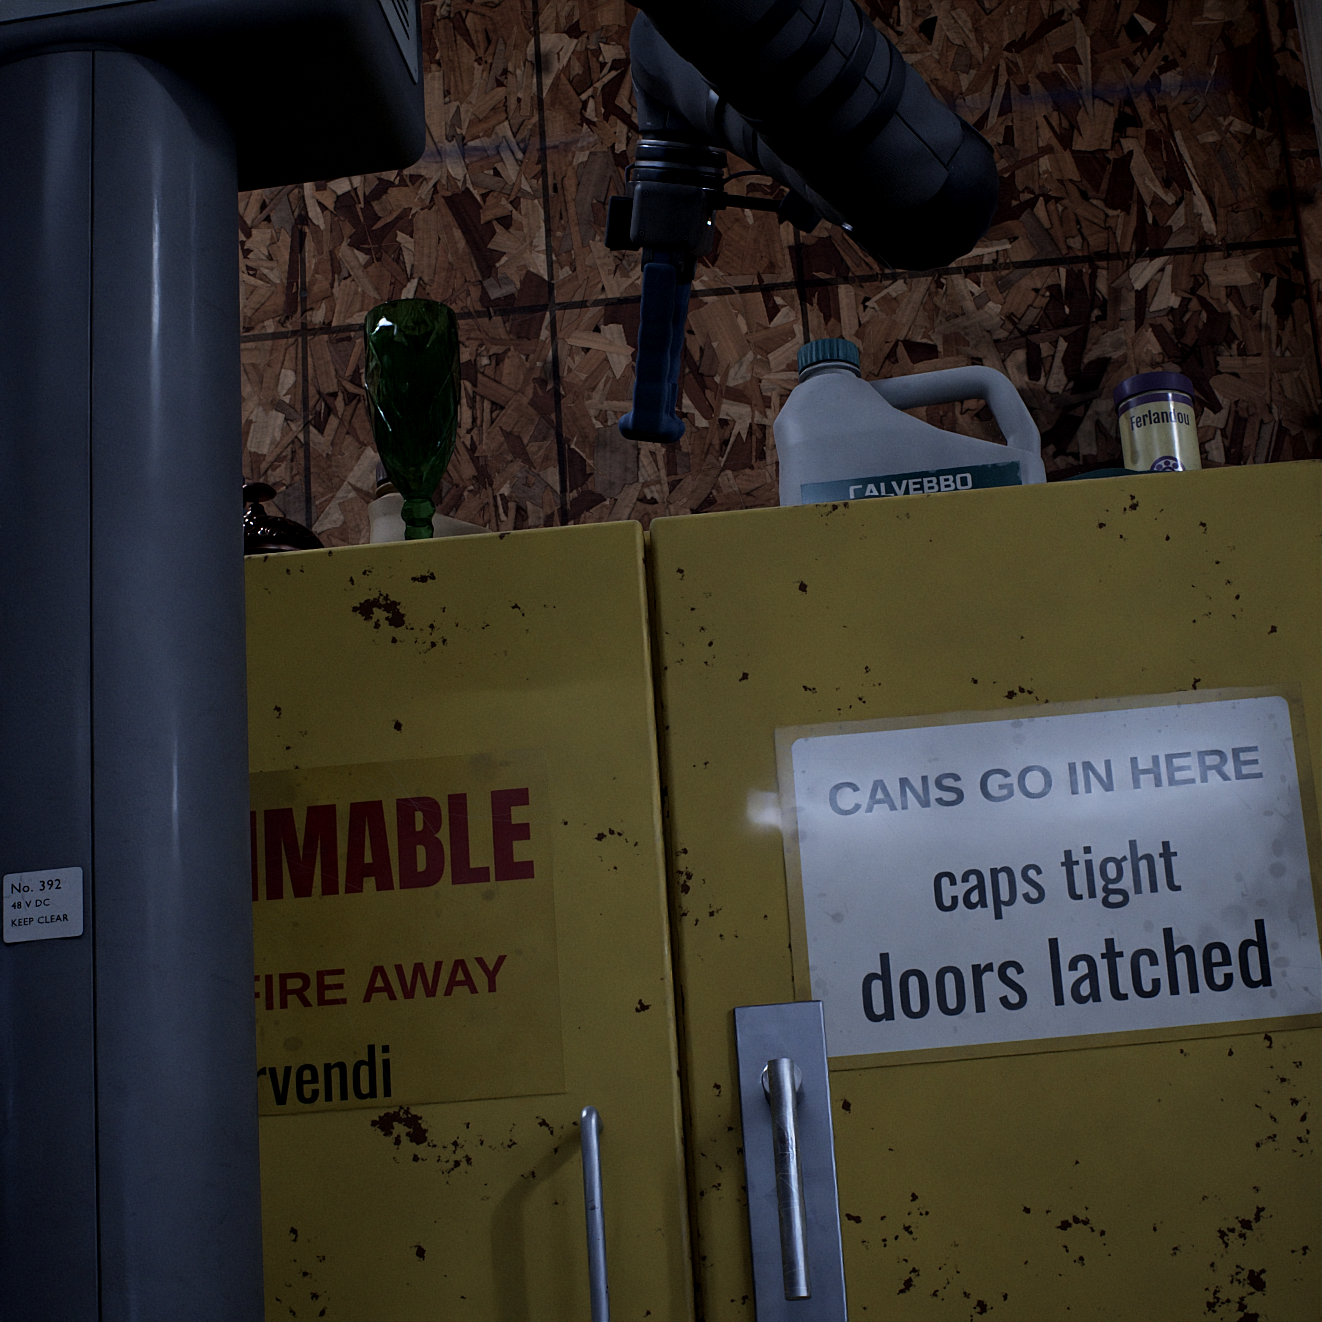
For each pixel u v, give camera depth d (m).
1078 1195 1.788
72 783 1.504
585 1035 1.841
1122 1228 1.779
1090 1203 1.786
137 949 1.484
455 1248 1.805
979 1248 1.782
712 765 1.890
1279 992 1.816
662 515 2.635
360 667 1.928
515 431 2.671
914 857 1.861
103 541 1.548
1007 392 2.391
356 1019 1.854
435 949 1.865
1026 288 2.679
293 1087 1.843
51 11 1.648
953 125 1.973
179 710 1.537
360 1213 1.816
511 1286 1.796
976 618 1.907
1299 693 1.875
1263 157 2.703
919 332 2.673
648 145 2.281
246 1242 1.481
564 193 2.742
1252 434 2.619
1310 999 1.814
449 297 2.718
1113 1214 1.782
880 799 1.874
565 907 1.868
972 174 1.977
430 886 1.878
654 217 2.257
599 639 1.922
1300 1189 1.778
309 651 1.934
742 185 2.732
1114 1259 1.774
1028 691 1.890
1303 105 2.717
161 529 1.563
